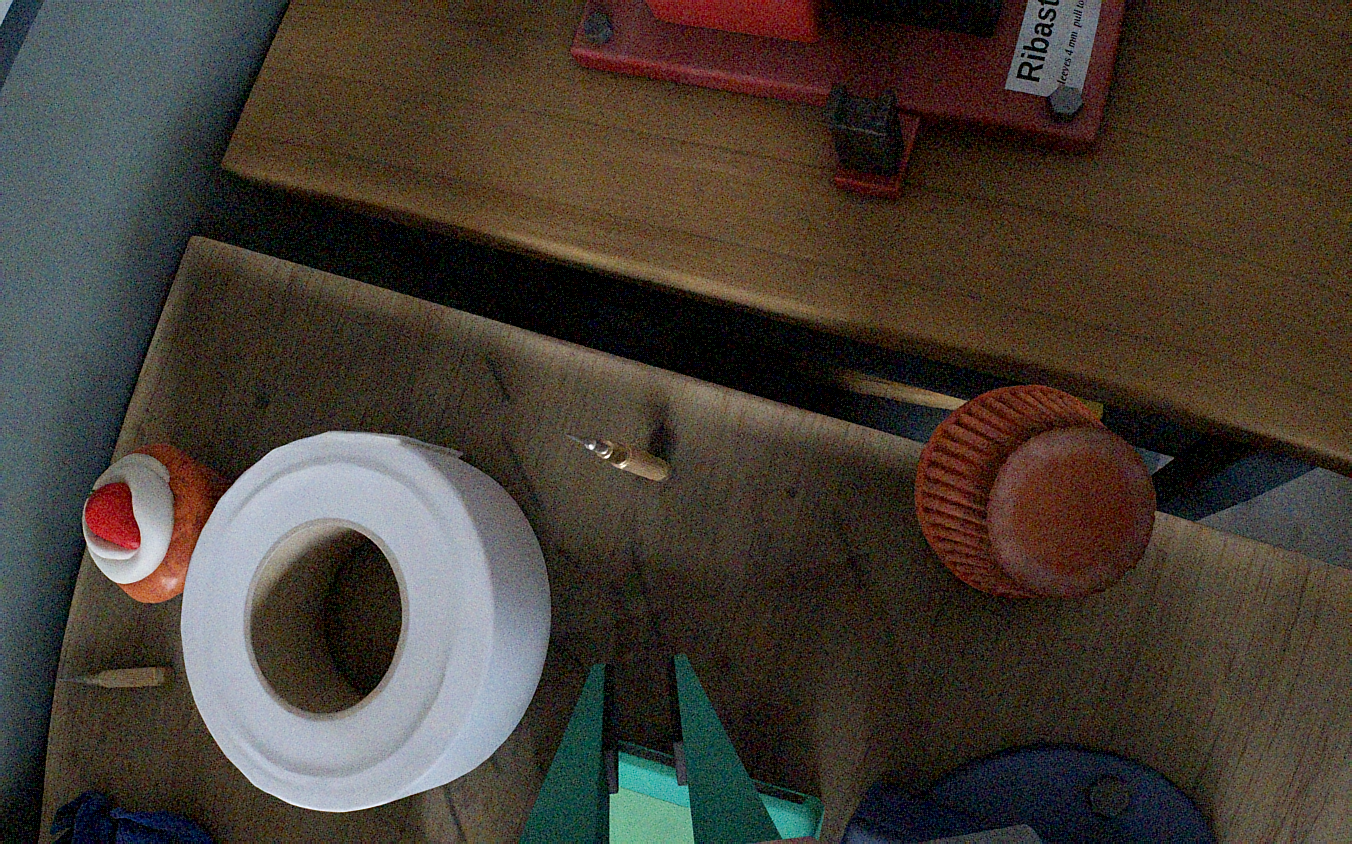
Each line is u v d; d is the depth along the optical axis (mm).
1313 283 338
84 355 494
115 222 489
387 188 483
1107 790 312
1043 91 370
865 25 400
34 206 435
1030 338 371
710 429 405
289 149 509
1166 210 363
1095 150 376
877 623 368
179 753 461
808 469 388
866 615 370
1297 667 316
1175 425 664
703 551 395
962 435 316
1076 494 290
